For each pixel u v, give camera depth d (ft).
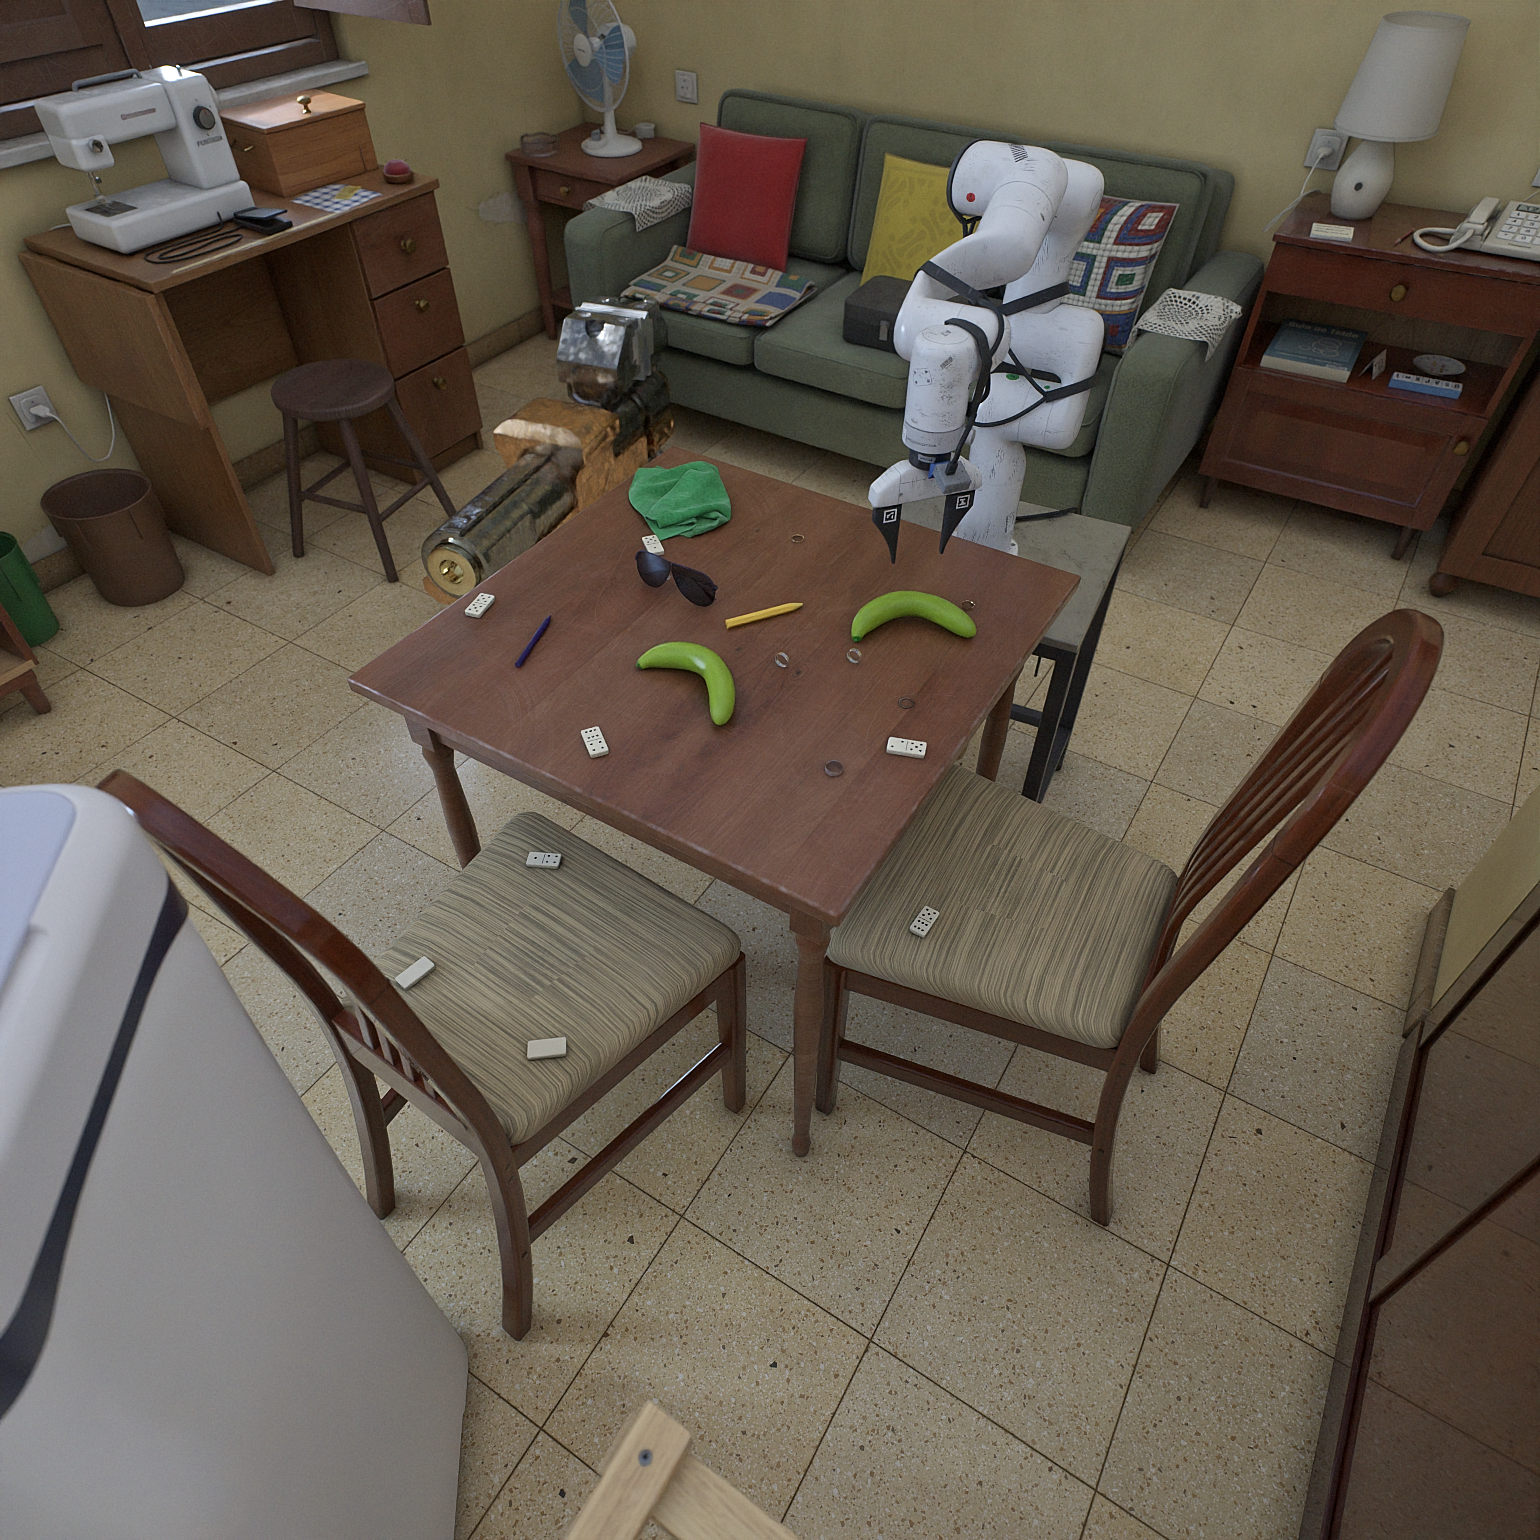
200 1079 2.586
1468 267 7.960
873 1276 5.238
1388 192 8.903
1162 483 9.140
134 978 2.291
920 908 4.868
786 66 10.832
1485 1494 3.304
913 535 5.496
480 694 4.597
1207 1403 4.875
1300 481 9.496
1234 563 9.591
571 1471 4.674
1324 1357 5.015
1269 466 9.578
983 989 4.591
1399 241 8.249
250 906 2.763
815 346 9.524
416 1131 5.757
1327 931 6.724
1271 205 9.368
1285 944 6.651
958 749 4.382
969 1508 4.589
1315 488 9.465
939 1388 4.901
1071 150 9.223
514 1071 4.285
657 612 5.021
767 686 4.645
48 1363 1.948
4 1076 1.891
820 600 5.094
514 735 4.415
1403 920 6.790
